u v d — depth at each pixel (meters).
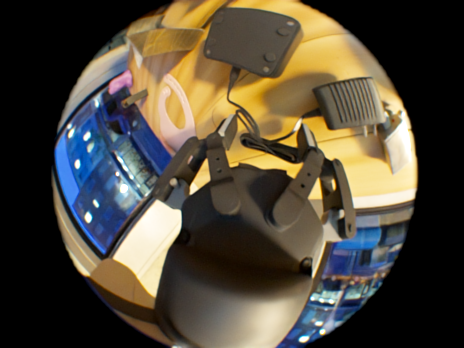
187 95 0.171
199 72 0.123
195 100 0.172
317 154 0.066
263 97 0.113
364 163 0.075
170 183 0.066
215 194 0.050
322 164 0.067
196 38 0.068
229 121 0.098
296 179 0.053
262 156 0.182
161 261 0.424
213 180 0.057
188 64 0.117
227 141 0.098
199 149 0.089
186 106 0.191
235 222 0.050
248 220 0.050
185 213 0.055
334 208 0.051
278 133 0.137
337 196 0.052
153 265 0.385
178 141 0.318
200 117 0.198
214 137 0.085
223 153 0.067
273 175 0.062
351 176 0.098
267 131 0.145
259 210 0.052
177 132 0.284
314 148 0.070
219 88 0.133
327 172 0.067
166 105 0.227
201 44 0.081
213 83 0.130
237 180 0.063
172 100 0.202
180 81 0.152
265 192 0.057
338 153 0.098
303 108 0.095
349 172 0.098
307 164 0.057
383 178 0.053
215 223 0.051
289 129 0.124
